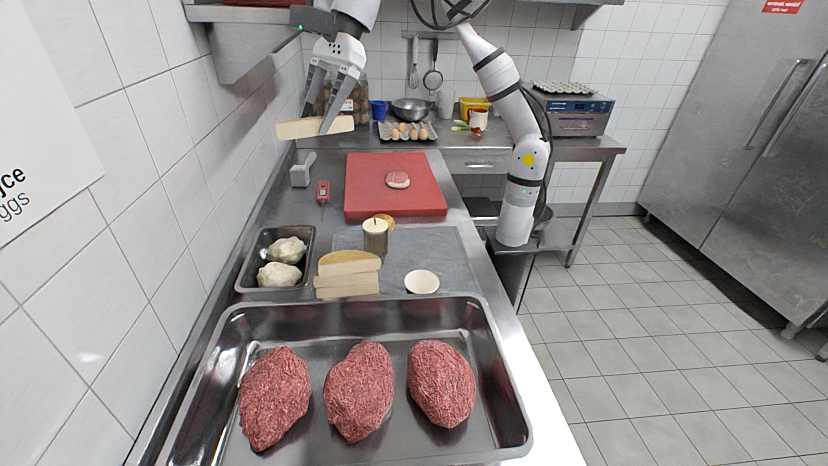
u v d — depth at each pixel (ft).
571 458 1.881
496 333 2.152
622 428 4.833
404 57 6.804
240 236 3.093
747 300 7.071
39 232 1.273
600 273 7.580
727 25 6.817
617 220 9.462
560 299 6.870
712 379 5.528
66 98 1.384
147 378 1.856
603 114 6.057
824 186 5.427
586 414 4.976
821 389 5.460
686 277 7.587
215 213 2.723
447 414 1.869
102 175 1.561
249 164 3.527
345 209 3.733
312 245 2.999
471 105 6.703
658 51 7.256
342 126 2.091
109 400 1.587
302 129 1.991
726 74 6.861
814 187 5.549
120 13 1.725
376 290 2.578
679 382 5.460
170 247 2.101
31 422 1.225
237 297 2.750
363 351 2.124
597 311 6.644
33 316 1.243
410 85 7.111
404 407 2.061
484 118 6.031
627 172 8.872
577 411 5.007
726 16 6.831
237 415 1.984
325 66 2.133
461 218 3.863
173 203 2.145
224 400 1.997
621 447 4.625
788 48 5.843
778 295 6.081
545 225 7.436
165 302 2.035
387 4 6.280
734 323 6.533
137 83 1.844
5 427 1.138
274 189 4.021
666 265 7.909
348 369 1.991
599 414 4.984
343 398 1.869
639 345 6.021
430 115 7.098
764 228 6.270
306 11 1.731
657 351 5.933
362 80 6.316
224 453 1.820
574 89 6.244
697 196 7.536
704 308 6.827
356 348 2.179
